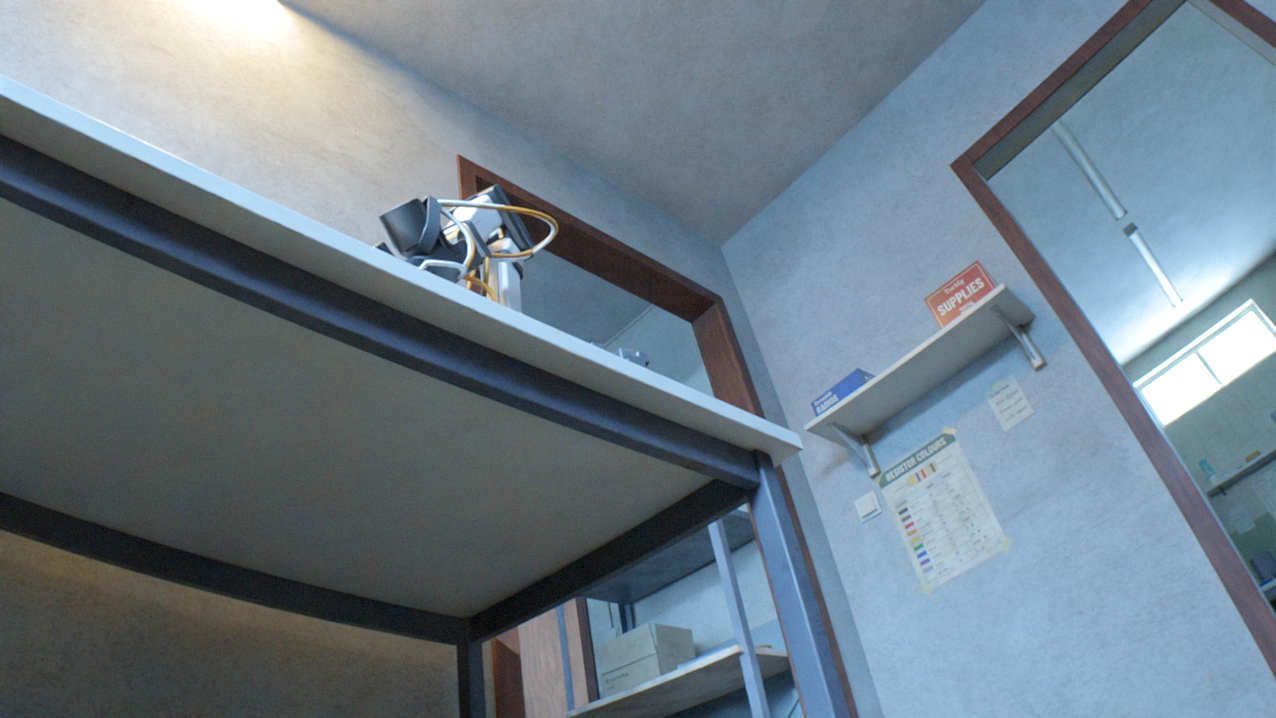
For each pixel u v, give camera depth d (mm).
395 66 2710
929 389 2242
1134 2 2018
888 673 1948
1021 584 1740
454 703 1260
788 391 2765
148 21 2050
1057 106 2253
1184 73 2782
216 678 1066
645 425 857
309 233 685
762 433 931
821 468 2495
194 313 745
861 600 2140
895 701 1886
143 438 895
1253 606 1218
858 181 2862
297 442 901
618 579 2746
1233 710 1165
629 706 2359
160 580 1123
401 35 2680
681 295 2934
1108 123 2976
